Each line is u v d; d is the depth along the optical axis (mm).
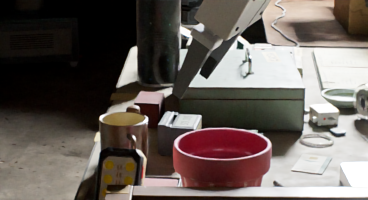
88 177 1591
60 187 3502
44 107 4462
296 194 1258
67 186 3513
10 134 4080
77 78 4957
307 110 1898
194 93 1799
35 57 5004
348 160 1675
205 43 1113
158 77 2113
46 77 4973
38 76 4991
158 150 1688
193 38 1125
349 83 2106
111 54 5456
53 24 4973
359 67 2240
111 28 6122
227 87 1796
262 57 2017
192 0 3548
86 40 5794
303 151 1721
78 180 3572
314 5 3057
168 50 2100
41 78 4954
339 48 2488
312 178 1592
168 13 2076
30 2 5060
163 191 1267
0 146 3930
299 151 1720
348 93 2031
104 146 1586
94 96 4641
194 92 1798
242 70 1913
